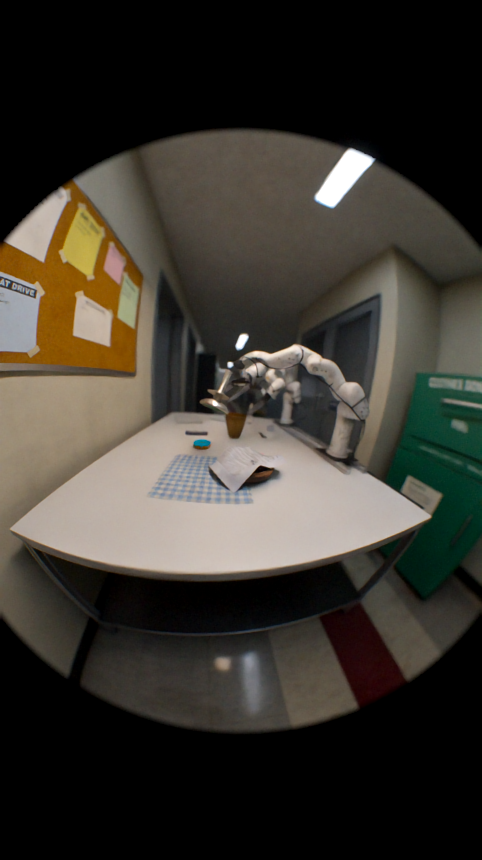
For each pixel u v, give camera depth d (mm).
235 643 474
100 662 237
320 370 670
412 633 331
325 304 1569
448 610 328
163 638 446
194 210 655
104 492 407
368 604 595
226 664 376
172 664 340
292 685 273
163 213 644
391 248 631
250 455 621
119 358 742
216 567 265
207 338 4131
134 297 741
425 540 624
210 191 505
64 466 452
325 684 249
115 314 624
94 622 385
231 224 799
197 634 405
